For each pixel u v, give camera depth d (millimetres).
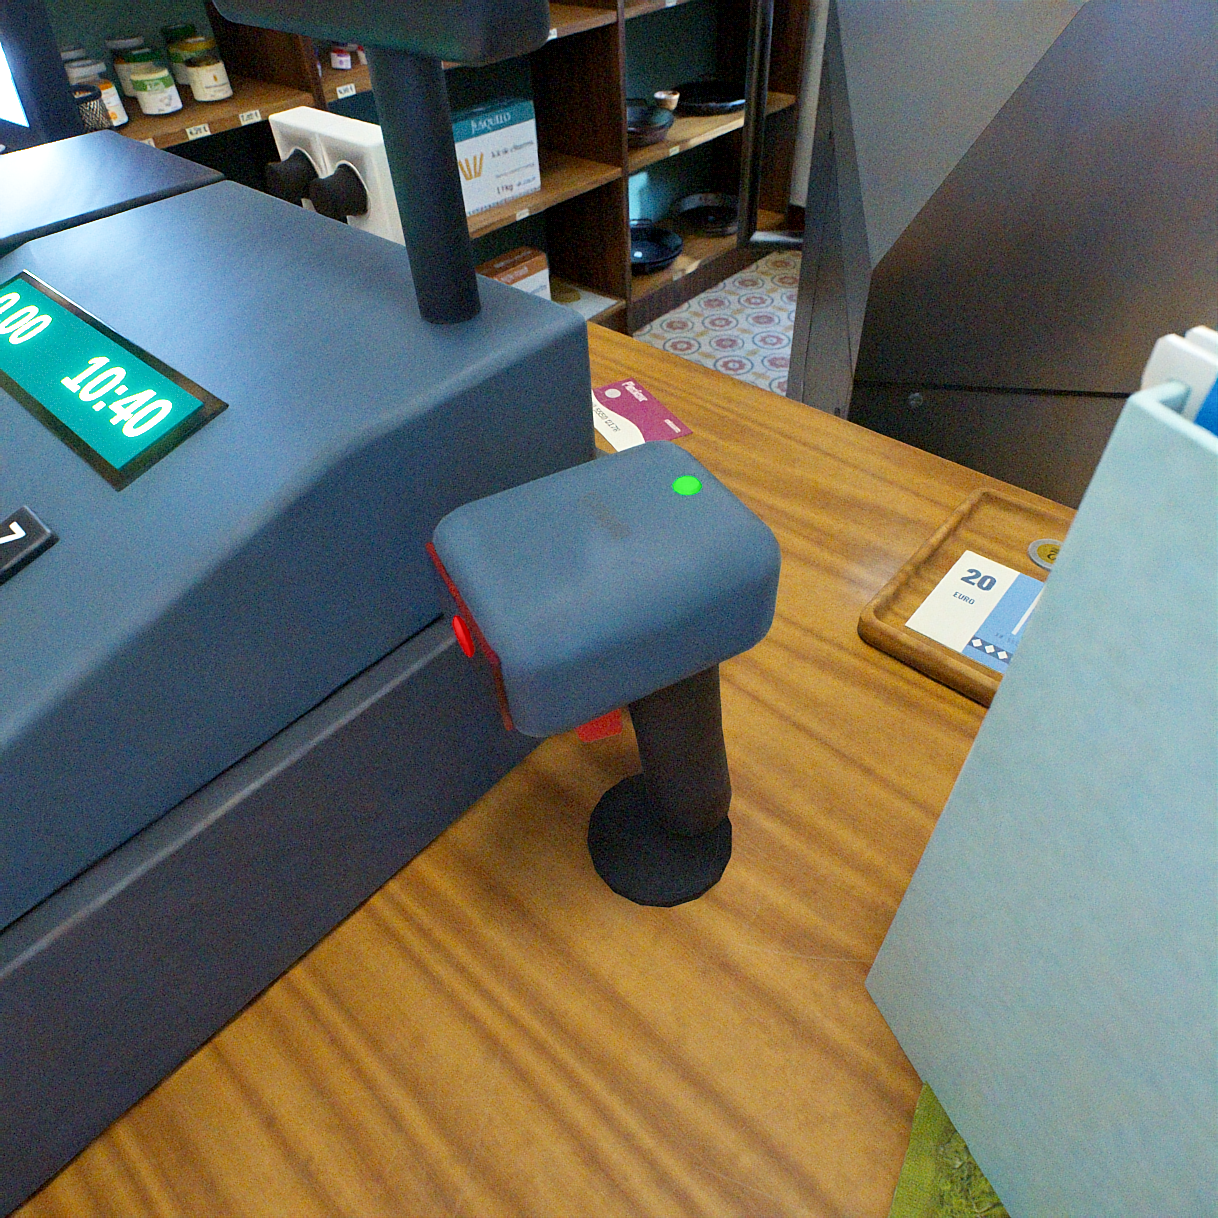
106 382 273
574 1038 288
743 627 216
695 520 210
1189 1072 157
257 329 284
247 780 252
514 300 290
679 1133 266
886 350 652
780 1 2568
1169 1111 166
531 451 292
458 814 346
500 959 309
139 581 216
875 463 520
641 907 321
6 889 214
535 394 280
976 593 423
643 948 309
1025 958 197
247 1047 290
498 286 300
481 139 1974
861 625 407
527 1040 288
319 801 276
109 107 1409
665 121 2460
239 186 396
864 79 916
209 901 258
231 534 220
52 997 228
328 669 266
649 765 294
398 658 286
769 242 1852
